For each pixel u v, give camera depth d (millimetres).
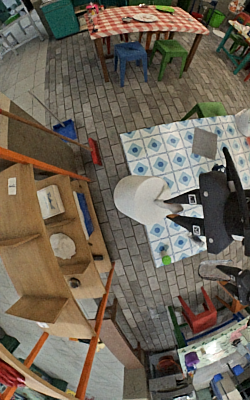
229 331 622
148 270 1374
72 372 1223
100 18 754
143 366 867
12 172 482
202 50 1513
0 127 431
